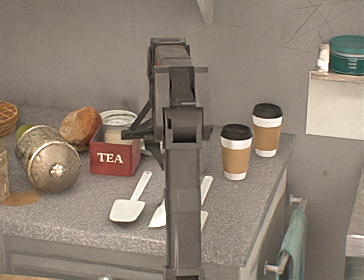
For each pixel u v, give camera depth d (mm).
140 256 1987
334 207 2489
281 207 2457
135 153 2223
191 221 1652
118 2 2443
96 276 2029
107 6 2454
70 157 2101
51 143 2087
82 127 2300
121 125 2416
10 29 2537
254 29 2385
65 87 2555
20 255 2063
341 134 2413
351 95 2375
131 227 1990
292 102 2423
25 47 2544
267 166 2267
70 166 2104
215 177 2209
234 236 1963
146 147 1973
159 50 1810
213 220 2023
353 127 2400
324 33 2347
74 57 2521
